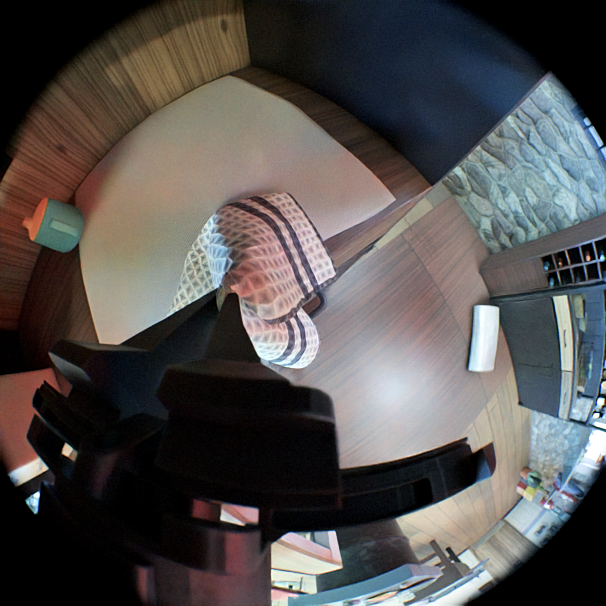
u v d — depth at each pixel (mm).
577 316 379
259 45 143
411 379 1081
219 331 63
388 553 380
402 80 102
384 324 1094
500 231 947
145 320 174
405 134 168
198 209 183
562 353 513
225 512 171
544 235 581
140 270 177
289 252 147
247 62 197
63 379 160
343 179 190
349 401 1062
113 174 183
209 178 185
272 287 103
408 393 1075
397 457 1046
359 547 468
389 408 1066
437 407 1075
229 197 185
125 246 178
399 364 1084
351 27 60
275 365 1061
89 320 171
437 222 1150
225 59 165
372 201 189
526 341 867
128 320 173
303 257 164
